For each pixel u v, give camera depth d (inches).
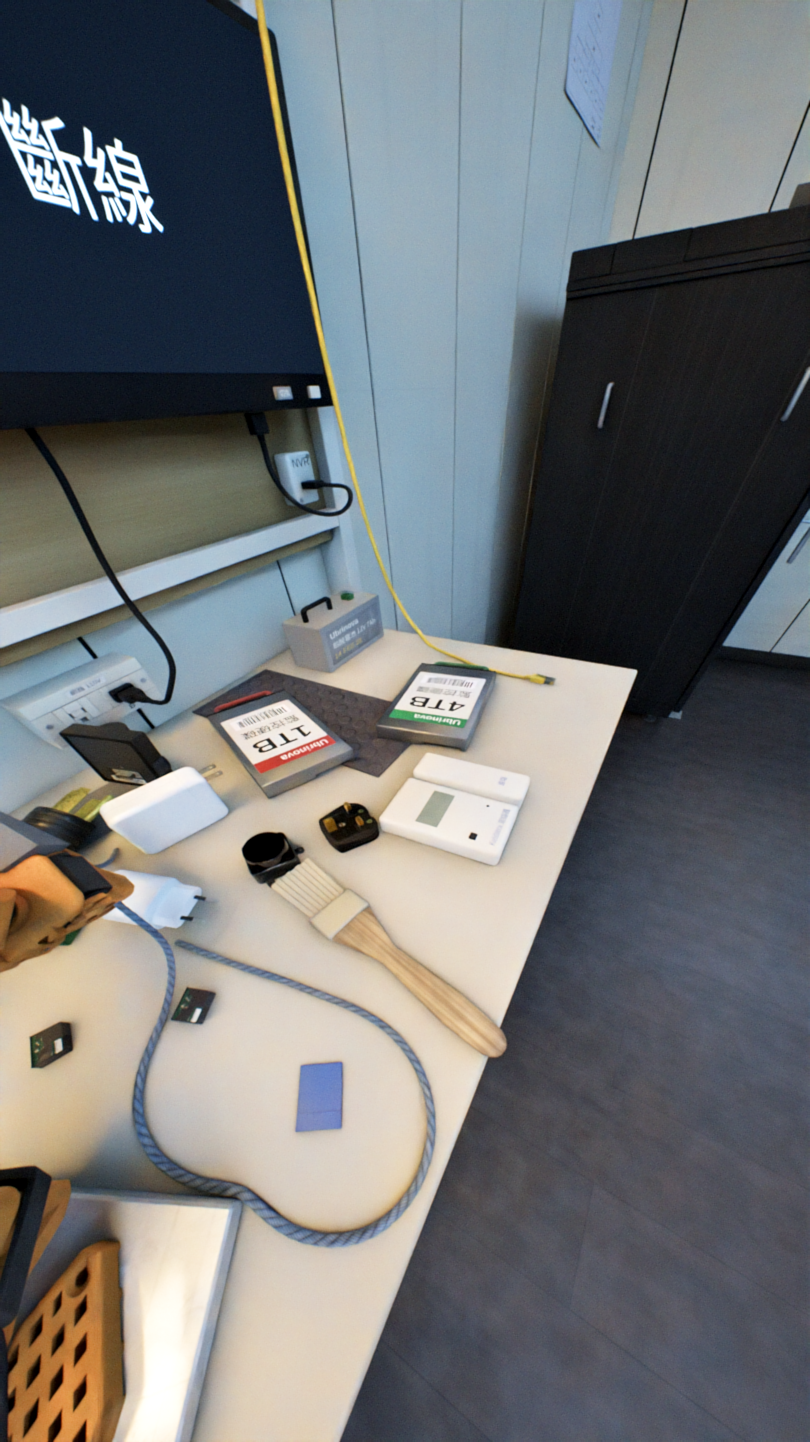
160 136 11.47
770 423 35.41
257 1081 10.02
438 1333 22.94
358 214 21.19
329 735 18.86
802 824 47.34
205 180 12.64
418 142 22.58
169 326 13.22
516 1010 34.74
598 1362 21.96
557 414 41.24
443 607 47.42
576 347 37.26
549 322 43.56
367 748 19.36
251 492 20.50
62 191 10.37
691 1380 21.41
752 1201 25.93
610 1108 29.67
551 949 38.37
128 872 13.45
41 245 10.41
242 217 13.80
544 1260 24.65
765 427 35.70
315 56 17.07
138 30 10.45
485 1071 31.72
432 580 42.72
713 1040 32.37
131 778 17.46
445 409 33.69
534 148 31.04
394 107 20.71
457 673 22.60
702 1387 21.24
